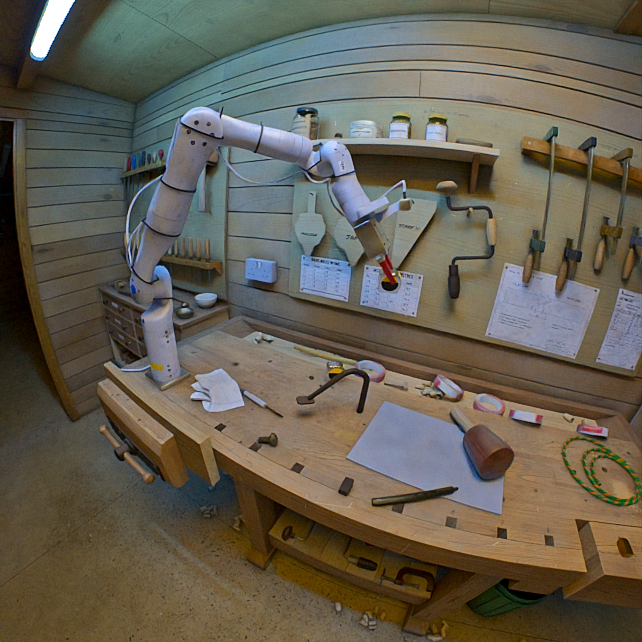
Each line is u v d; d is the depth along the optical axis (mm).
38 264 1043
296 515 894
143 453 564
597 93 440
